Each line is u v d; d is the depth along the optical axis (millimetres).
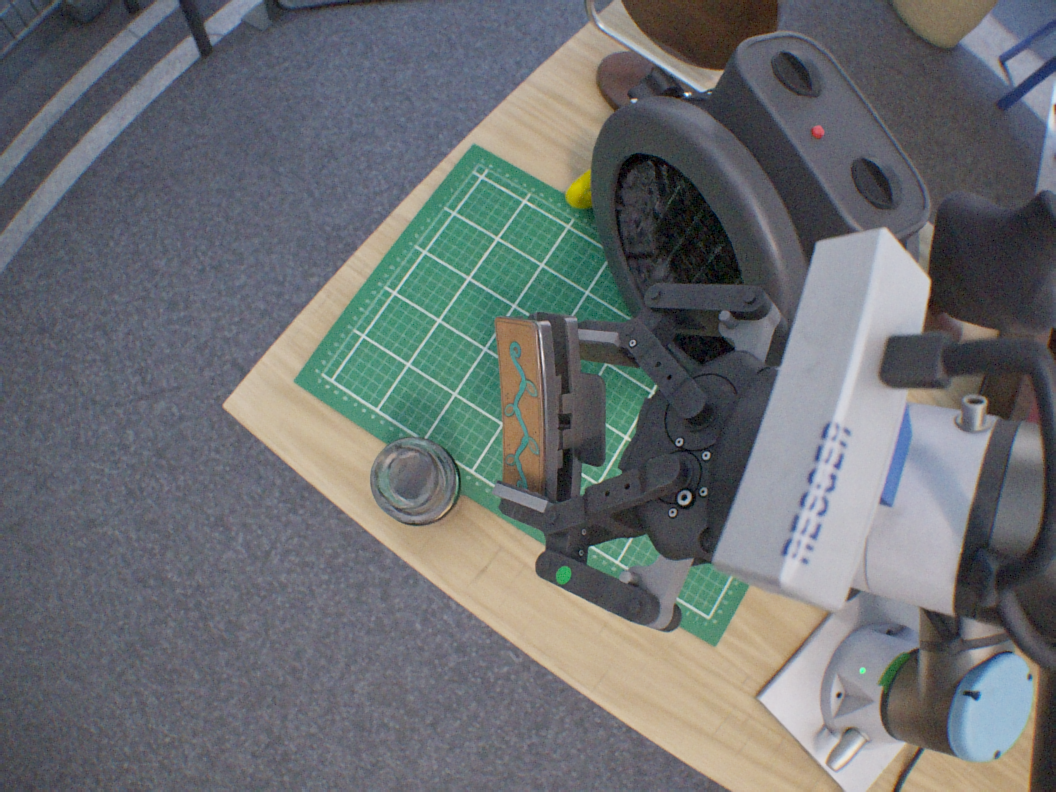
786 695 569
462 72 1575
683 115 400
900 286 150
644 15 618
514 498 303
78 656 1201
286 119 1514
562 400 317
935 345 132
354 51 1572
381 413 611
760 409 210
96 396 1332
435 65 1575
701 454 248
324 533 1310
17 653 1181
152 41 1557
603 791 1229
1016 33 1903
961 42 1821
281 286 1417
